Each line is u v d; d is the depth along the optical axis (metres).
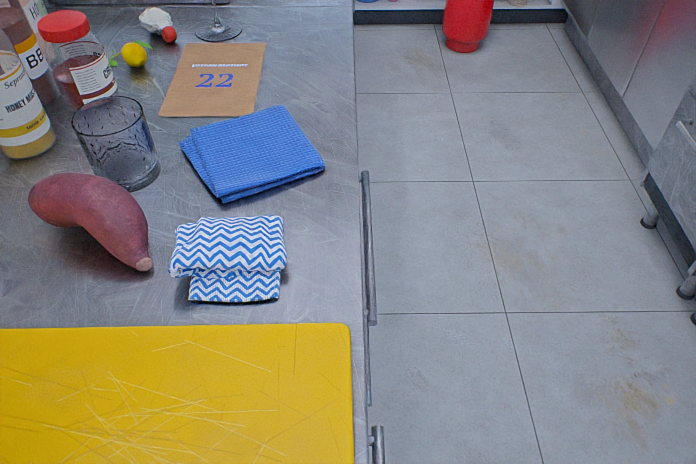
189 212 0.685
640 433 1.405
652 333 1.608
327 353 0.526
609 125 2.303
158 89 0.875
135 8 1.070
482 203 1.984
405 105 2.406
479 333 1.610
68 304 0.590
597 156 2.164
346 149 0.770
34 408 0.488
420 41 2.794
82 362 0.520
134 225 0.605
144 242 0.617
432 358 1.553
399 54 2.706
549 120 2.328
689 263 1.566
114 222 0.596
